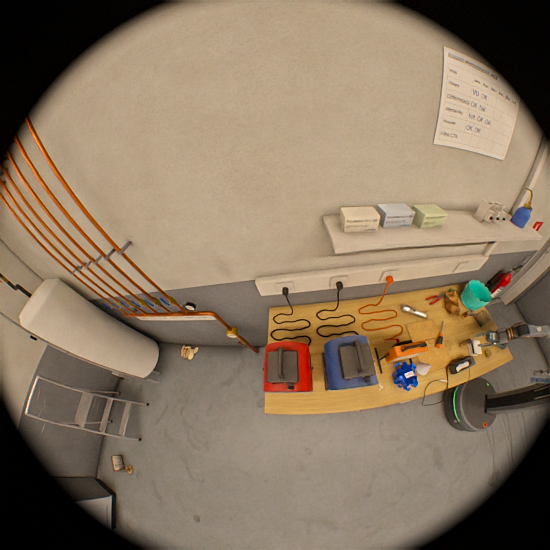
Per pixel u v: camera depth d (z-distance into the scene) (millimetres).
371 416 1100
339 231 467
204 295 969
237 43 165
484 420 565
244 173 437
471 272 745
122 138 294
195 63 189
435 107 222
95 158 311
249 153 391
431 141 300
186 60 178
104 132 260
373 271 718
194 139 345
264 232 614
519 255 562
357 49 163
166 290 941
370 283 791
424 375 592
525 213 267
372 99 255
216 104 280
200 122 311
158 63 165
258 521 612
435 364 602
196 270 788
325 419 1179
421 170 377
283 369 532
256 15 110
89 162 313
